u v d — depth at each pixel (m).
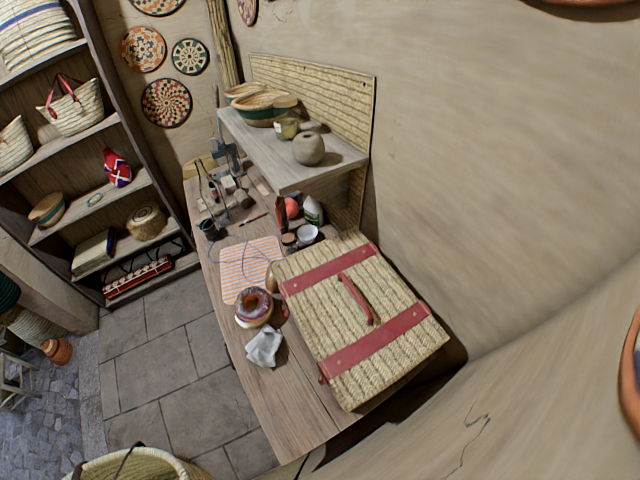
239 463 0.881
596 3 0.091
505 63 0.210
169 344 1.310
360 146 0.551
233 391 1.144
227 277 0.754
